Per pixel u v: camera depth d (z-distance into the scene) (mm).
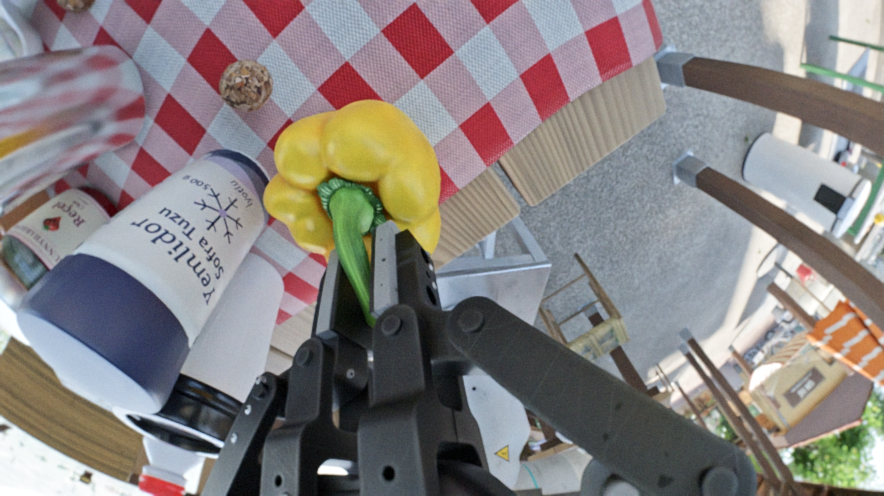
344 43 124
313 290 215
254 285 166
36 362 214
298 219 95
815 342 1440
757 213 758
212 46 105
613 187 1151
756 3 693
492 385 415
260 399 57
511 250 1246
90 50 62
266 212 148
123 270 55
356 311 81
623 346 2211
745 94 558
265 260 189
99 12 66
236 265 118
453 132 165
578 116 173
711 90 680
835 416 3068
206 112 124
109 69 72
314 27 116
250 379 127
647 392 1110
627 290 1662
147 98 106
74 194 99
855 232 930
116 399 52
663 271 1644
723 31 776
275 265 194
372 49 129
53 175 55
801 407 4021
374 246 84
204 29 99
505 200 202
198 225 90
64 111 51
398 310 62
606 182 1128
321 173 89
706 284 1968
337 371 63
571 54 144
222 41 106
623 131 185
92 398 150
